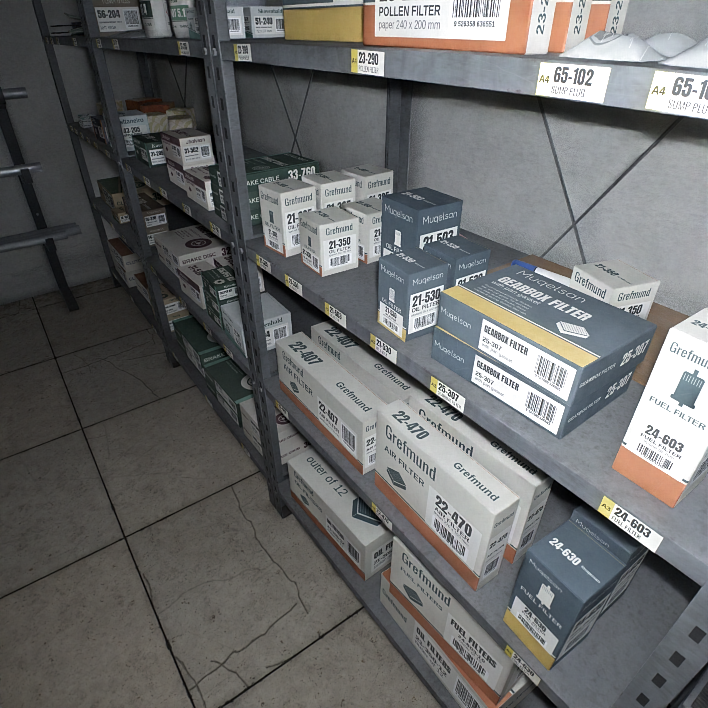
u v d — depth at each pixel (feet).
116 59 8.241
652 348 2.309
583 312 1.925
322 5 2.465
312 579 4.511
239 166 3.224
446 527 2.659
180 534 4.909
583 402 1.787
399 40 1.817
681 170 2.461
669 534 1.480
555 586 2.061
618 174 2.725
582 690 2.224
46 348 7.720
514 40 1.447
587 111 2.742
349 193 3.295
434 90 3.575
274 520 5.050
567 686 2.240
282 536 4.892
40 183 8.425
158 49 3.509
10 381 7.009
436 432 2.713
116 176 9.093
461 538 2.568
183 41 3.109
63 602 4.313
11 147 7.768
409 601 3.381
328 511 4.155
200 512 5.132
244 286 3.664
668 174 2.517
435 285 2.296
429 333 2.444
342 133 4.636
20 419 6.332
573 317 1.893
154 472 5.588
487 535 2.363
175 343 7.094
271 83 5.351
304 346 3.759
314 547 4.788
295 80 4.962
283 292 5.534
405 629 3.677
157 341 7.871
